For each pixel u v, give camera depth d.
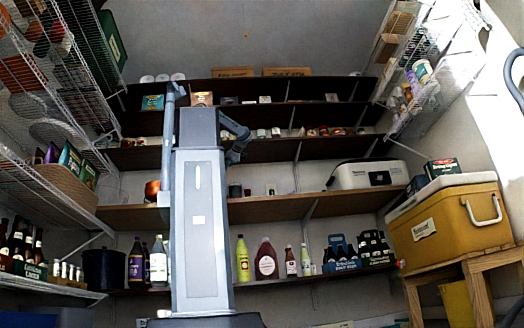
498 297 1.301
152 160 2.215
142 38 2.163
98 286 1.622
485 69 1.339
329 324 1.675
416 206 1.426
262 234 2.212
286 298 2.027
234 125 1.694
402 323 1.766
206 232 1.221
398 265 1.536
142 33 2.120
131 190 2.276
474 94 1.445
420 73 1.557
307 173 2.451
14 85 0.972
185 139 1.410
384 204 2.166
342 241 1.955
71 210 1.288
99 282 1.634
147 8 1.929
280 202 1.857
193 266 1.154
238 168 2.425
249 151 2.253
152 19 2.022
